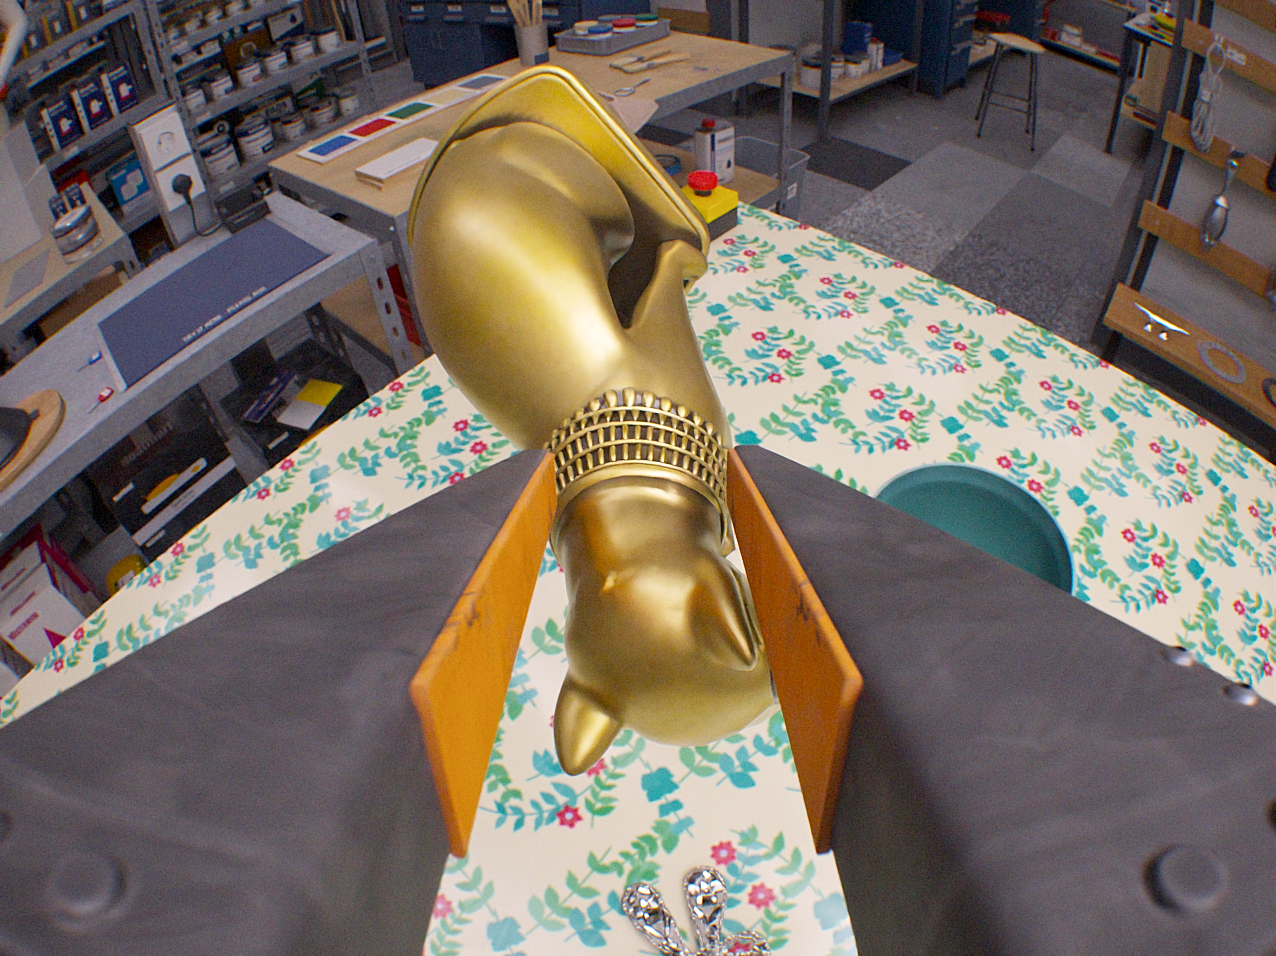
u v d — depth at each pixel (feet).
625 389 0.418
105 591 3.947
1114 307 5.591
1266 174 3.919
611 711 0.348
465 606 0.189
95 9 5.748
